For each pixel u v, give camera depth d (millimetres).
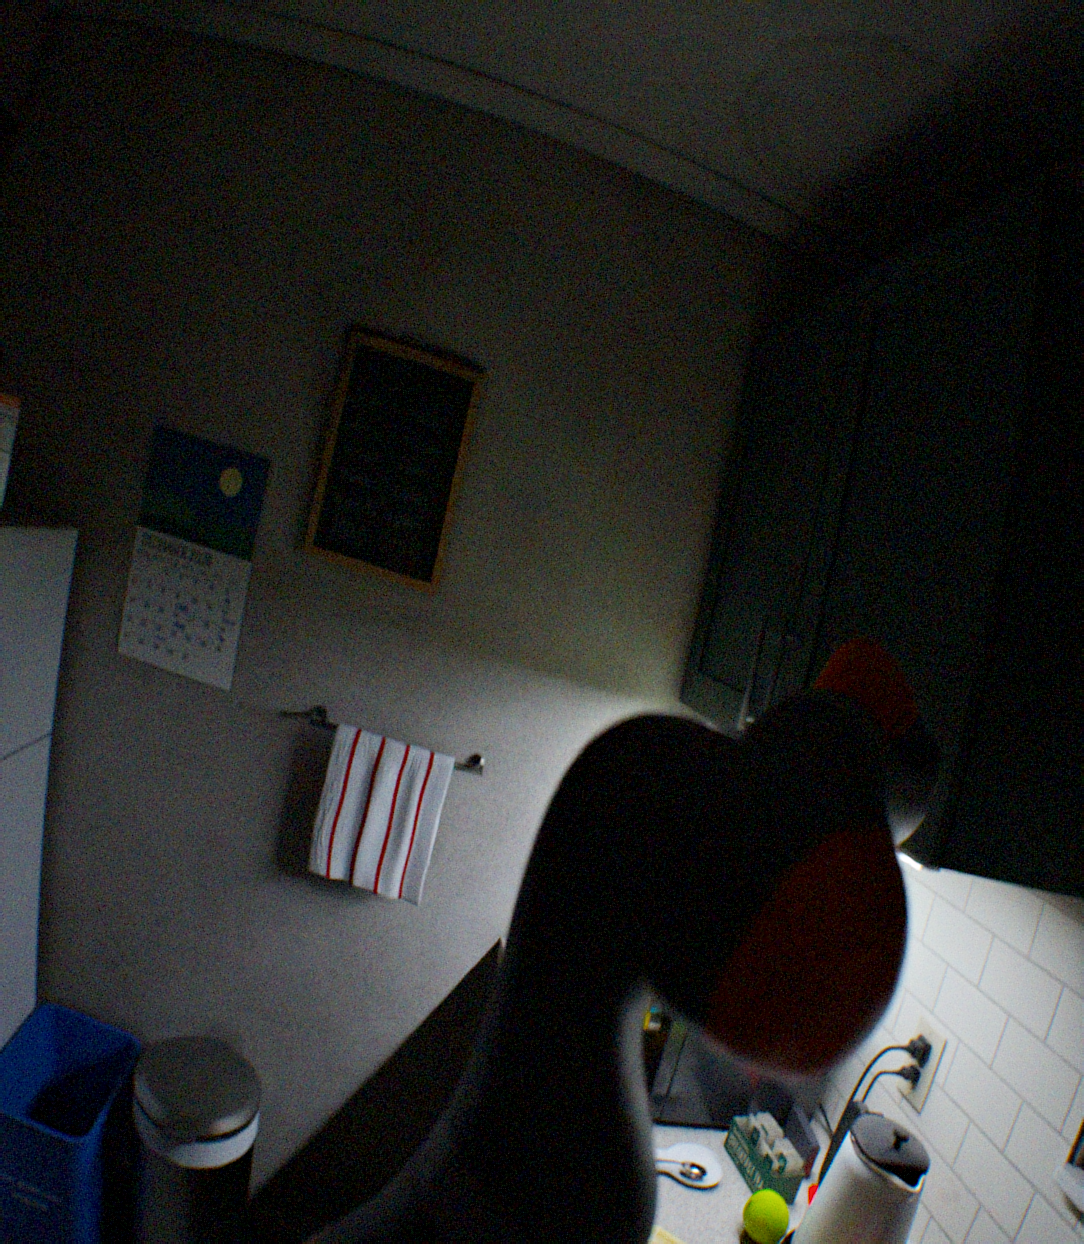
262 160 1346
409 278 1419
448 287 1433
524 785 1550
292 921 1498
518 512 1497
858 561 992
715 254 1512
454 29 1229
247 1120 1276
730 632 1399
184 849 1448
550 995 348
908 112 1028
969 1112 855
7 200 1255
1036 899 845
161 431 1363
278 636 1443
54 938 1413
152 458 1365
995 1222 745
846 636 989
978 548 728
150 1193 1191
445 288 1433
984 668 701
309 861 1418
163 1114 1183
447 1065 1582
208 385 1375
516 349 1466
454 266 1431
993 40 800
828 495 1098
